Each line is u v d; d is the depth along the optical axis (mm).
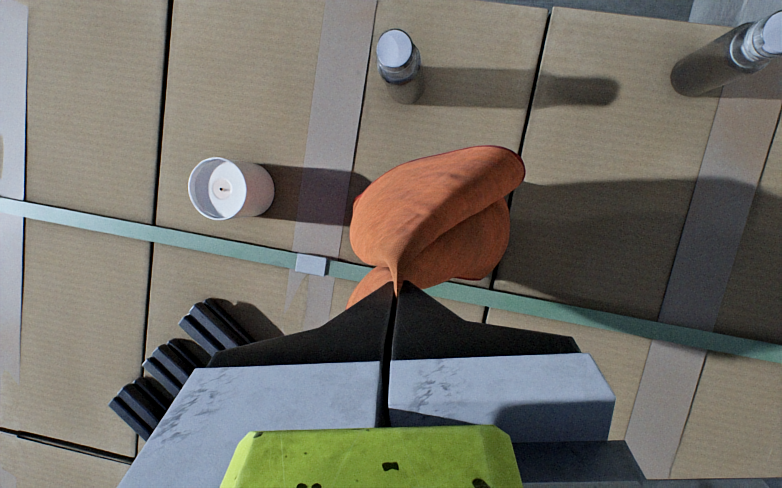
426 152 392
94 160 437
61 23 420
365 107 393
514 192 387
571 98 369
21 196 453
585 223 382
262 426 69
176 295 446
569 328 397
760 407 384
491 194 225
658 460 402
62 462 495
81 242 452
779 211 360
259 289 432
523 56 369
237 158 416
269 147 410
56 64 427
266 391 76
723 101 353
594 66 363
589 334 396
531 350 83
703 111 357
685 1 908
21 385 487
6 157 449
